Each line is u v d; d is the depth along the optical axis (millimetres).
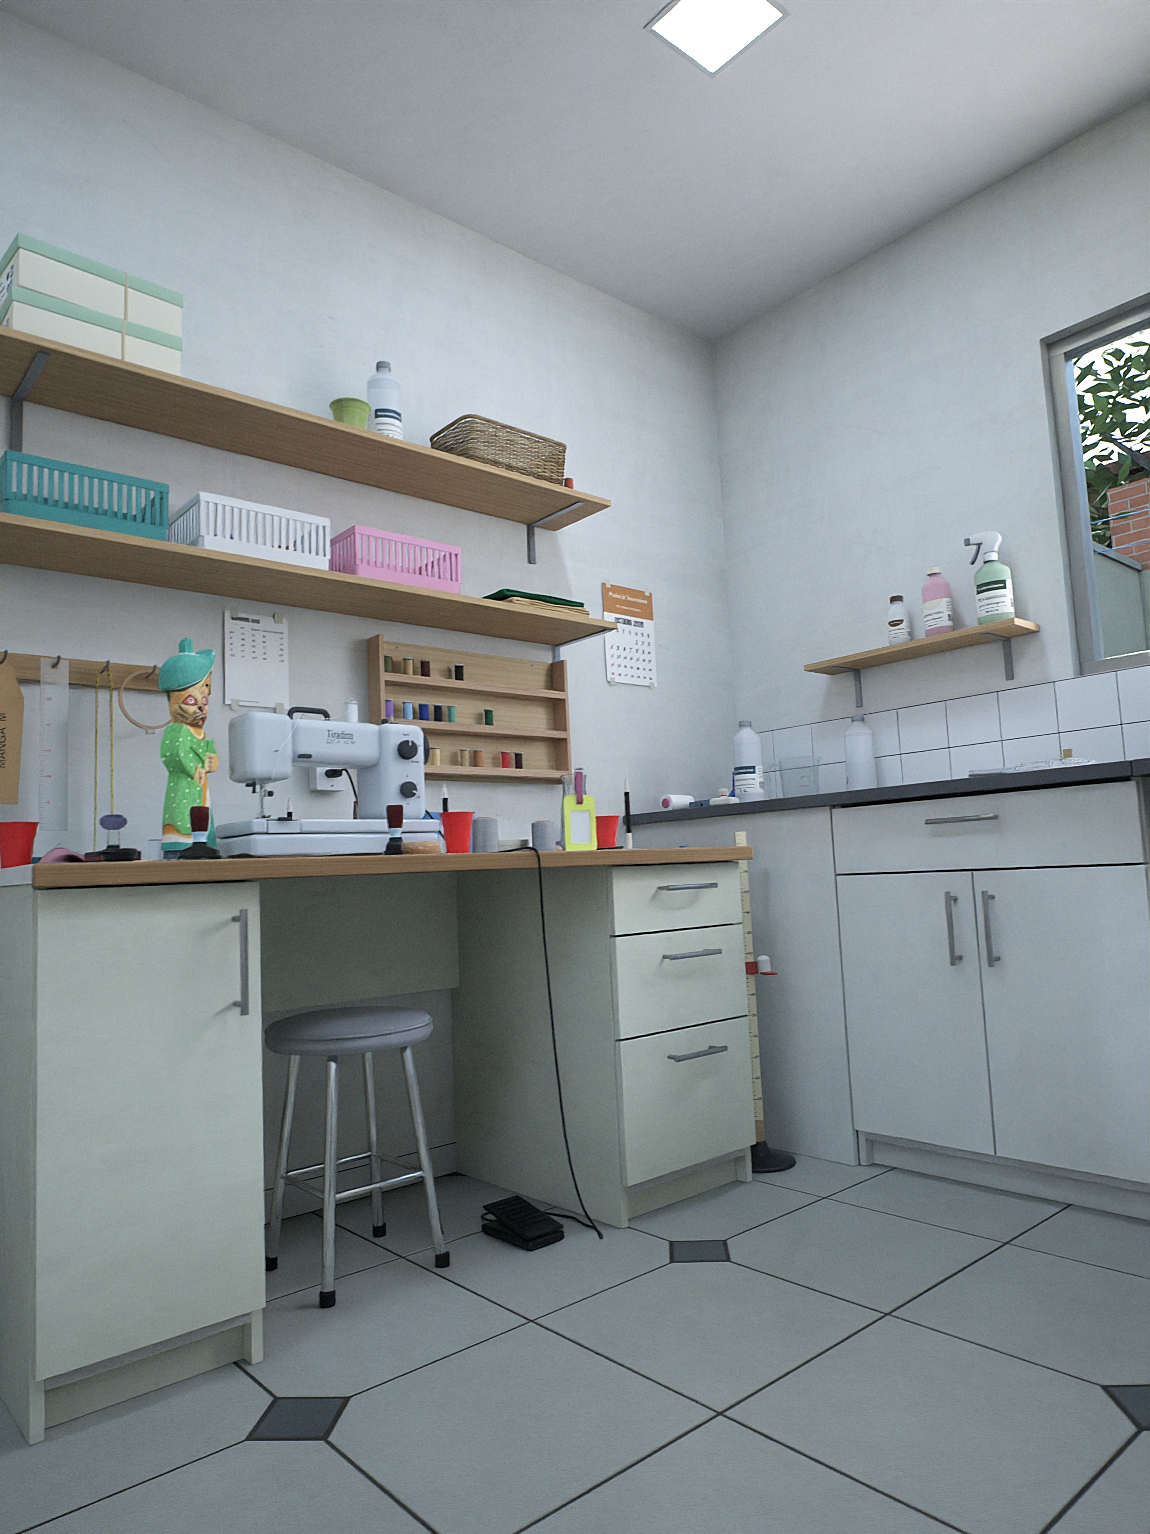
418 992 2422
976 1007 2121
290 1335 1584
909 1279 1687
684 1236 1937
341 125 2384
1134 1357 1388
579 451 2982
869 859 2329
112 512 1844
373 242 2572
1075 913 1973
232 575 2058
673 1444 1233
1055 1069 1991
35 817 1911
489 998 2355
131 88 2189
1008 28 2187
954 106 2411
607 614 2978
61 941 1364
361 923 2293
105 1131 1374
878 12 2132
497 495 2583
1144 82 2358
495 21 2112
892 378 2919
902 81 2326
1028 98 2395
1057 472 2575
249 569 2025
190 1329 1418
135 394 1970
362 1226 2077
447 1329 1581
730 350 3398
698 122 2428
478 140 2455
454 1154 2432
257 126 2374
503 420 2798
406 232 2645
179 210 2233
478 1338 1545
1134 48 2255
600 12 2102
